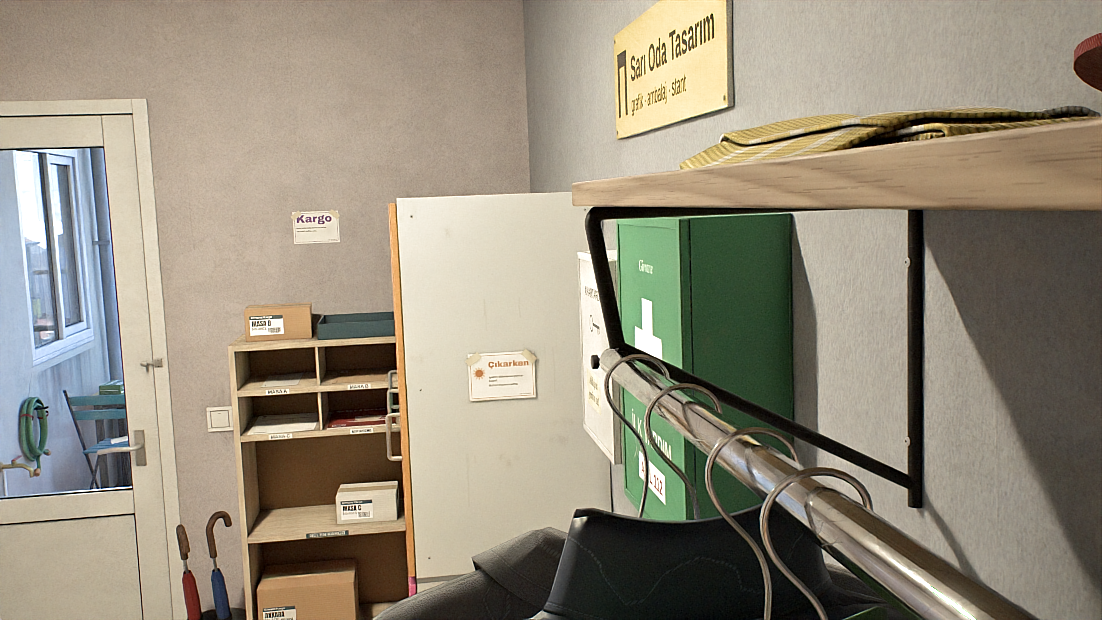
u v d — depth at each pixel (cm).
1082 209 22.8
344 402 346.6
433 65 340.1
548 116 299.3
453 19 339.5
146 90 328.3
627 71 192.6
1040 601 75.4
